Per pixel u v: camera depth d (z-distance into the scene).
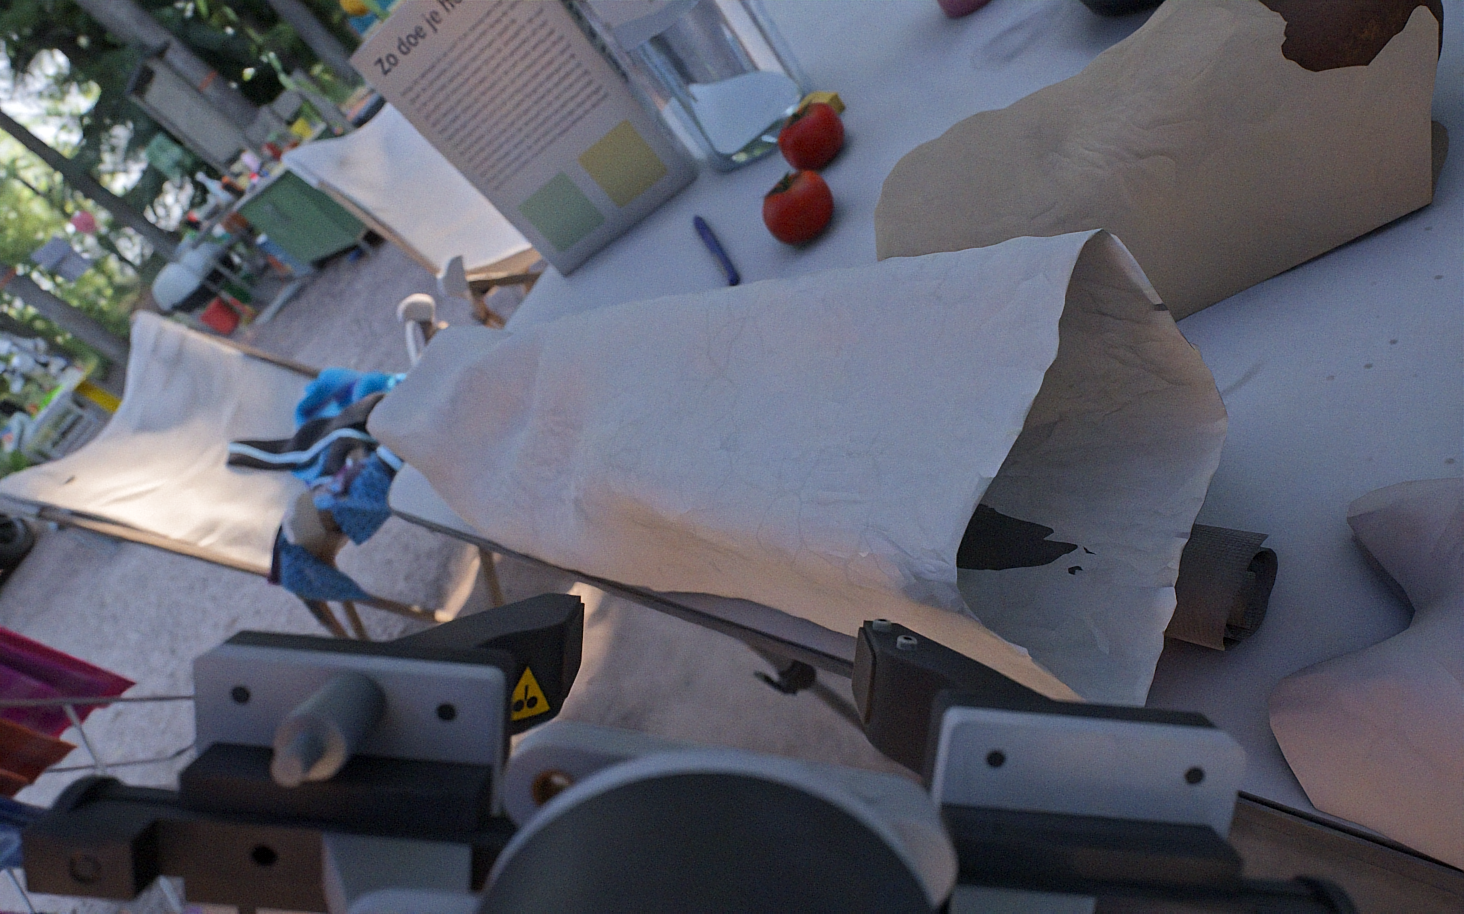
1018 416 0.195
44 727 2.069
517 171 0.724
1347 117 0.280
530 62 0.664
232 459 1.855
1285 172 0.291
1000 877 0.113
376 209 2.113
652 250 0.703
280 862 0.110
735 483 0.267
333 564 2.034
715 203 0.679
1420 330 0.267
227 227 7.570
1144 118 0.299
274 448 1.903
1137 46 0.317
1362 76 0.276
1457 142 0.299
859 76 0.652
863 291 0.257
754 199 0.637
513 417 0.503
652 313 0.371
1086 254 0.218
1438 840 0.189
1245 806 0.222
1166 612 0.235
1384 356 0.269
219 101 9.617
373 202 2.120
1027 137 0.336
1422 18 0.272
